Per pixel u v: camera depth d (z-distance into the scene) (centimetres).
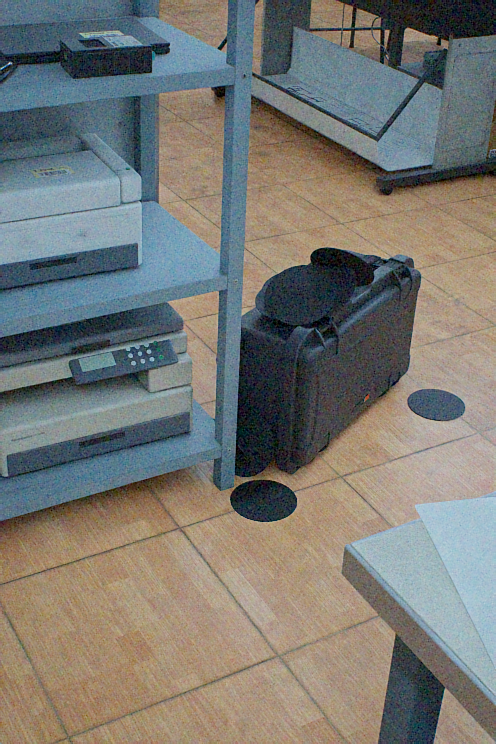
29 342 206.0
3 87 167.3
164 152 413.4
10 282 192.5
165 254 210.3
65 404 213.3
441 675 84.6
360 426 254.1
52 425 209.1
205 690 181.8
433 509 98.6
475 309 309.4
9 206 185.7
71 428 211.6
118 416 215.6
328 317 225.3
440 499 230.8
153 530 217.8
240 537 217.1
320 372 223.5
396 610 88.5
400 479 236.5
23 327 186.3
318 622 197.1
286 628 195.4
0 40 184.4
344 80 452.5
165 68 180.5
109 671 184.5
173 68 180.7
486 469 241.1
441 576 90.8
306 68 476.2
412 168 409.9
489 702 79.5
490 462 243.5
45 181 190.0
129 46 174.3
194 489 230.2
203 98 477.1
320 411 230.2
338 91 458.0
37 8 205.6
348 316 233.6
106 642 190.4
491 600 88.3
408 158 395.3
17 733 172.1
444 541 94.7
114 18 210.8
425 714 99.7
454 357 284.6
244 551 213.4
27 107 167.5
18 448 207.9
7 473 209.5
